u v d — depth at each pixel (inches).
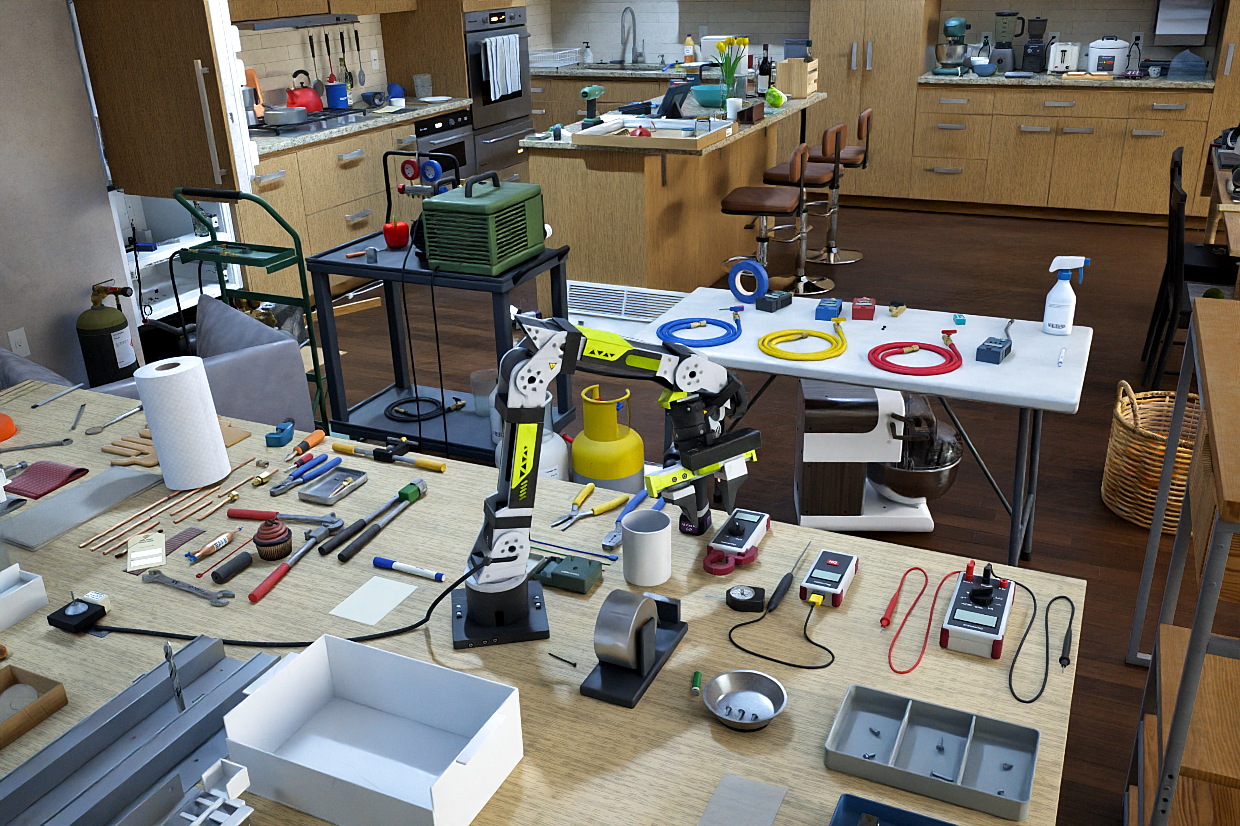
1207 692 76.29
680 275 220.26
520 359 58.42
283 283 216.90
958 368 107.11
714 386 62.90
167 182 170.71
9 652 62.95
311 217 221.56
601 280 209.15
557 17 345.14
